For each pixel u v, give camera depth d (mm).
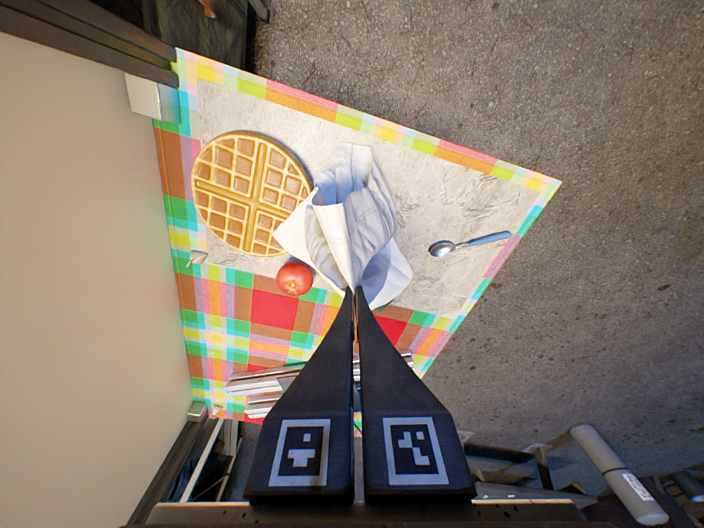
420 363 560
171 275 416
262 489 68
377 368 99
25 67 178
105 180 259
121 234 296
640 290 1317
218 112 296
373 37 771
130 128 274
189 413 617
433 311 471
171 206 360
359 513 70
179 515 71
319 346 111
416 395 88
